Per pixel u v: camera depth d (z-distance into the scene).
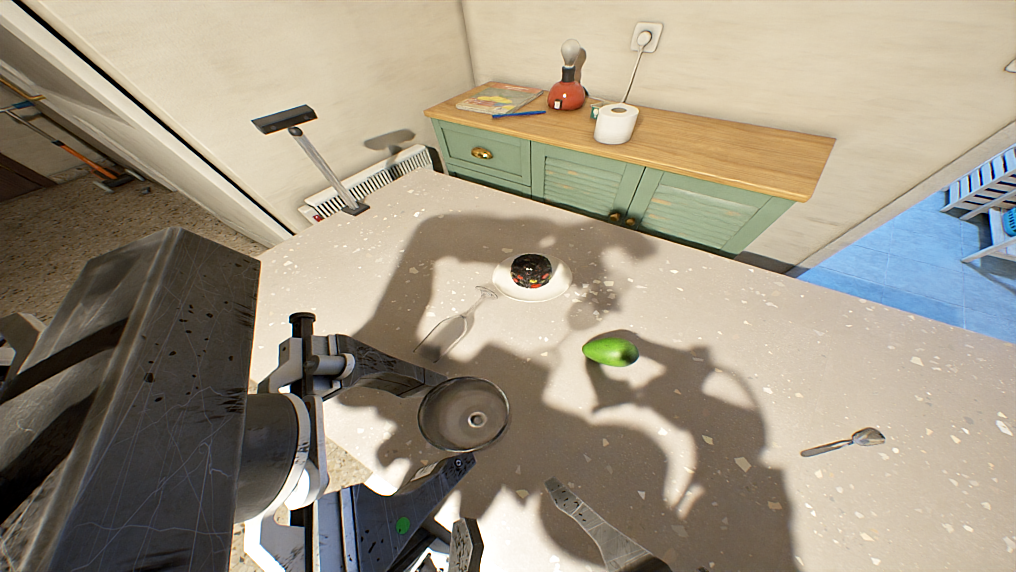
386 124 1.193
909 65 0.760
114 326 0.066
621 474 0.492
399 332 0.672
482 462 0.509
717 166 0.860
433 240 0.855
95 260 0.088
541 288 0.727
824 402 0.549
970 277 1.544
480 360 0.624
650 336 0.644
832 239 1.205
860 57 0.788
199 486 0.059
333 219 0.930
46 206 2.241
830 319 0.654
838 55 0.803
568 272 0.748
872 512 0.451
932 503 0.455
